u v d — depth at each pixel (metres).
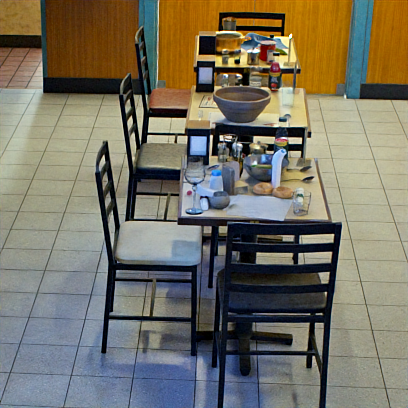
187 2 8.541
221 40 6.845
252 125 5.679
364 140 7.825
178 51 8.713
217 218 4.621
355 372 5.037
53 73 8.815
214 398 4.850
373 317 5.500
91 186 7.080
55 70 8.803
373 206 6.759
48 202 6.848
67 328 5.420
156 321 5.478
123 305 5.631
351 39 8.502
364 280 5.865
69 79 8.815
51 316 5.531
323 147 7.701
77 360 5.147
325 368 4.632
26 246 6.274
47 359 5.157
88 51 8.712
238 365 5.098
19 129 8.085
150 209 6.739
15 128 8.105
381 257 6.115
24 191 7.012
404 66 8.544
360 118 8.259
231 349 5.229
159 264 4.991
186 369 5.069
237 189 4.839
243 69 6.642
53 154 7.611
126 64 8.731
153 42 8.628
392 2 8.342
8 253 6.192
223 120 5.753
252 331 5.252
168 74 8.800
